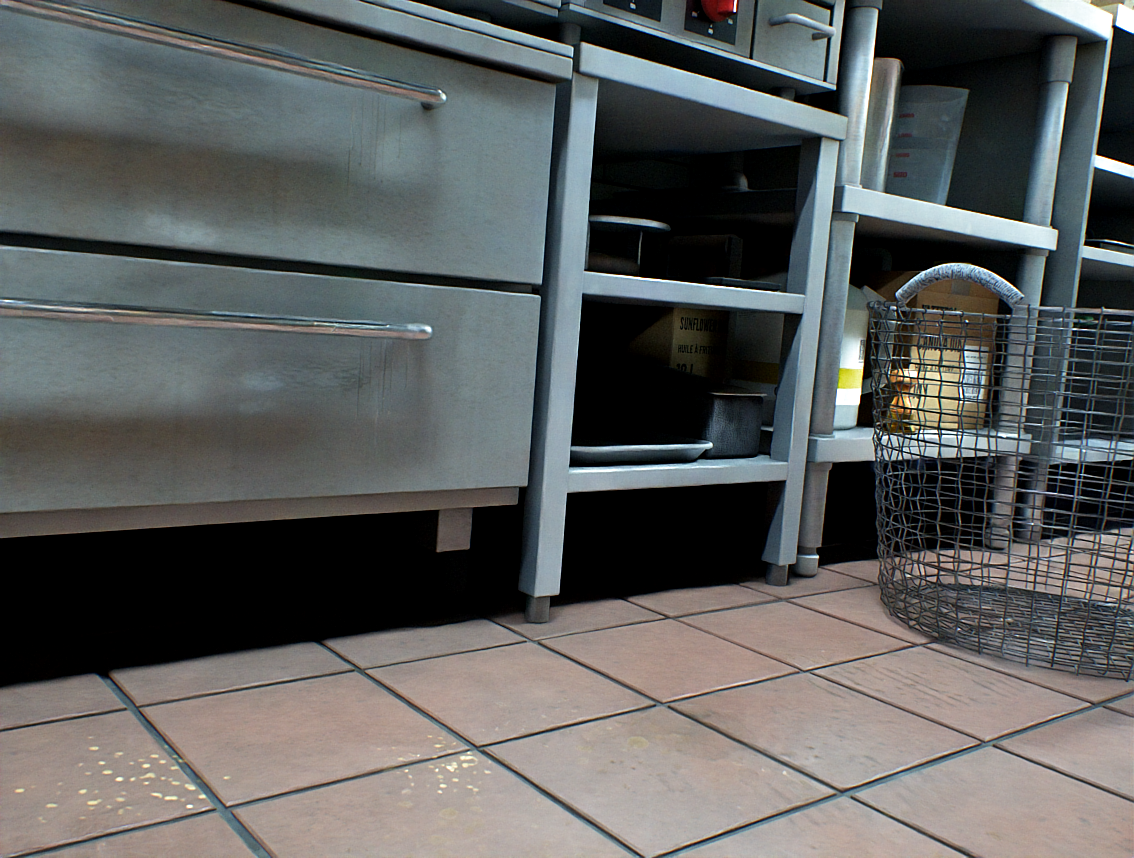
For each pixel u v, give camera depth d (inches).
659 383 58.94
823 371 57.12
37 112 31.52
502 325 42.68
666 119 51.65
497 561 56.97
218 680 36.74
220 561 52.79
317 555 55.47
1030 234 67.08
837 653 45.21
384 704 35.68
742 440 54.82
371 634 43.00
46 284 32.25
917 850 28.42
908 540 71.86
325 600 47.34
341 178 37.60
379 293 39.11
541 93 42.36
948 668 44.38
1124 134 89.28
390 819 27.88
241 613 44.47
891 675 42.84
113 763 29.99
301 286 37.21
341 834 26.95
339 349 38.42
